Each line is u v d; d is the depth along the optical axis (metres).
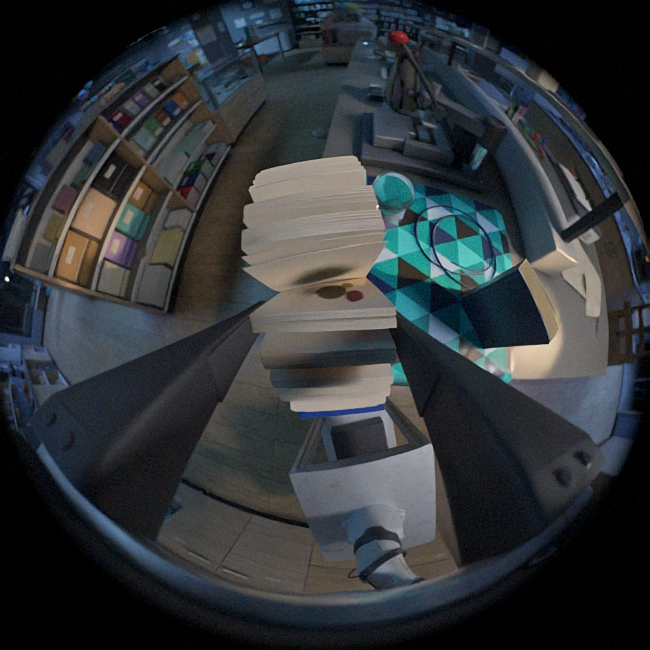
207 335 0.065
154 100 0.493
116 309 1.510
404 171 0.410
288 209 0.084
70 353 1.589
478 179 0.361
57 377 1.445
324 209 0.085
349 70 0.546
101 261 0.679
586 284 0.292
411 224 0.387
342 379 0.098
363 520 0.392
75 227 0.482
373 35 1.051
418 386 0.066
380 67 0.547
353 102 0.476
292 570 0.566
